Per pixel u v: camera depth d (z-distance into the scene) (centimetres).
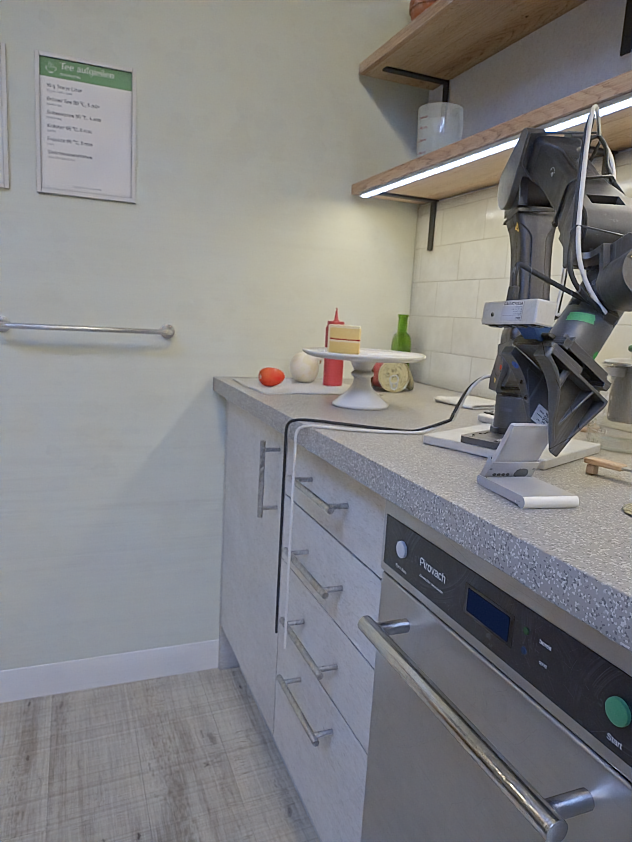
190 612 183.6
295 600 122.8
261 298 174.5
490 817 63.6
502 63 151.2
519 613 58.7
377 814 87.4
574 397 67.2
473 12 133.5
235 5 158.3
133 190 156.2
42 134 147.2
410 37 147.0
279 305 176.8
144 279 162.0
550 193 79.5
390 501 77.5
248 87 163.0
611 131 107.7
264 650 143.1
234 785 142.8
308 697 116.6
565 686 53.3
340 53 170.4
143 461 170.4
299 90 168.0
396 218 185.3
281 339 178.8
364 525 93.5
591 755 51.1
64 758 148.2
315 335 182.5
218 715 167.1
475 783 65.9
